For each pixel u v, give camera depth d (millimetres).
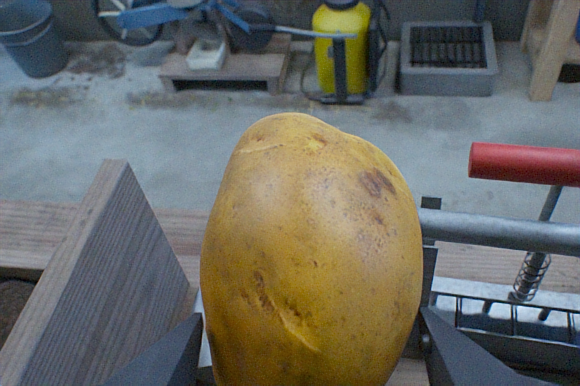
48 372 344
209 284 170
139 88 2287
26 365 323
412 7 2192
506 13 2152
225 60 2188
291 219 154
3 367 321
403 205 174
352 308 149
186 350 153
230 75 2116
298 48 2364
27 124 2201
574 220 1626
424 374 496
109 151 2042
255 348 152
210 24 2096
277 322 148
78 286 372
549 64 1859
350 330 148
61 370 358
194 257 610
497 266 563
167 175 1926
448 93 2042
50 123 2191
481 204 1700
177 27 2133
